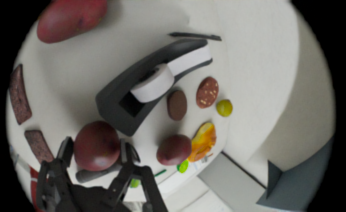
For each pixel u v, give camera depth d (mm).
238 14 107
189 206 1895
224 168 679
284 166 203
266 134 265
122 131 96
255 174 485
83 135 82
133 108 122
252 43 140
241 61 205
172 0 92
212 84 226
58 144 95
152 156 243
